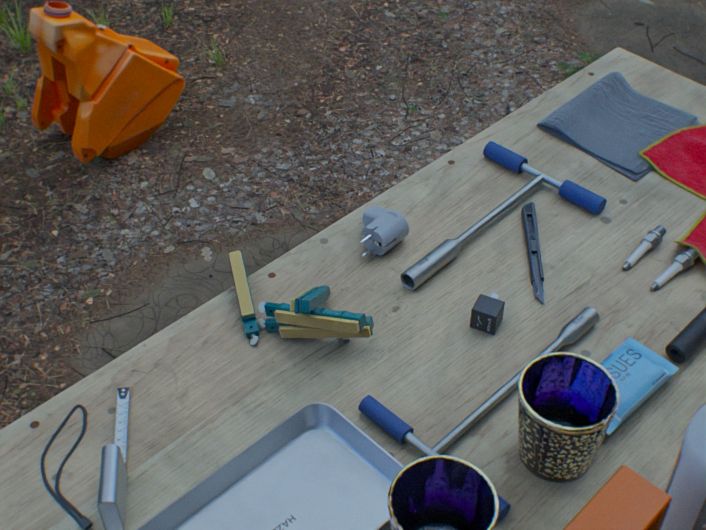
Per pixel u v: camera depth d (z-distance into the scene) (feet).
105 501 2.643
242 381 3.155
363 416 3.052
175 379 3.160
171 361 3.216
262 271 3.531
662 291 3.460
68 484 2.867
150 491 2.851
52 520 2.779
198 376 3.170
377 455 2.839
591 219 3.746
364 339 3.290
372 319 3.210
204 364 3.207
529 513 2.800
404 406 3.082
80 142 8.029
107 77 7.980
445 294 3.447
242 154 8.486
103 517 2.694
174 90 8.488
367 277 3.509
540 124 4.167
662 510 2.249
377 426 3.024
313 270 3.535
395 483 2.530
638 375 3.066
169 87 8.439
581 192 3.761
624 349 3.149
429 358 3.228
